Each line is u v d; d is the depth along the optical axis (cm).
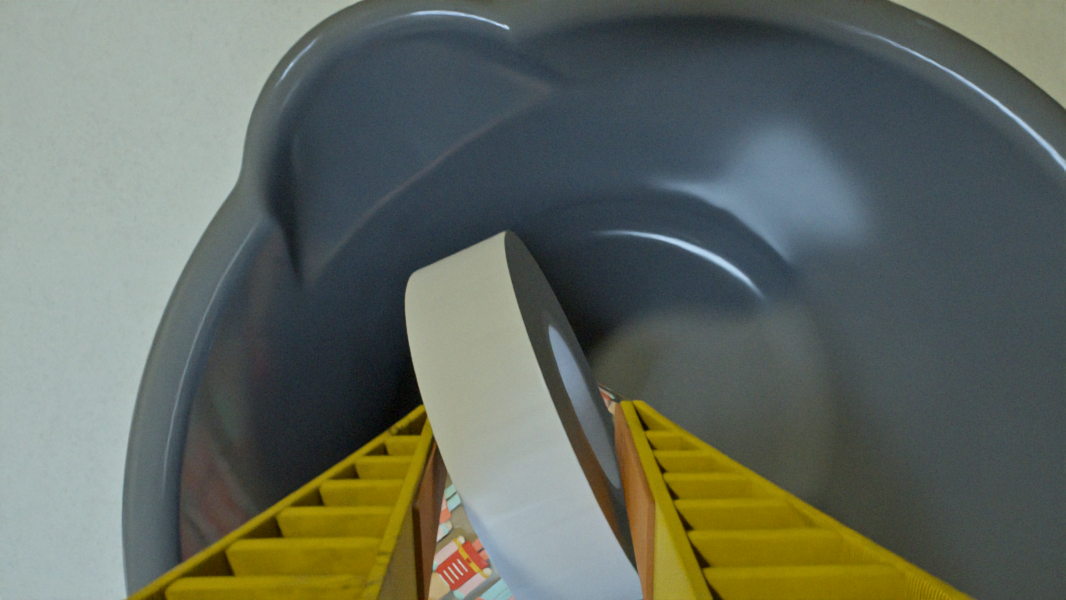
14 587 51.2
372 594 9.2
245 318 28.6
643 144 38.8
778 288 49.4
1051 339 31.4
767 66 29.6
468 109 31.3
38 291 50.9
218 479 29.6
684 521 11.4
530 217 48.1
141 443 26.6
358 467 13.2
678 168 41.7
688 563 9.8
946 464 39.0
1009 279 32.0
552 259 50.4
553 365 14.8
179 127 50.7
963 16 50.6
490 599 36.0
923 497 40.4
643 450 13.4
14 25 50.6
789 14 26.5
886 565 9.7
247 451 31.4
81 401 51.0
